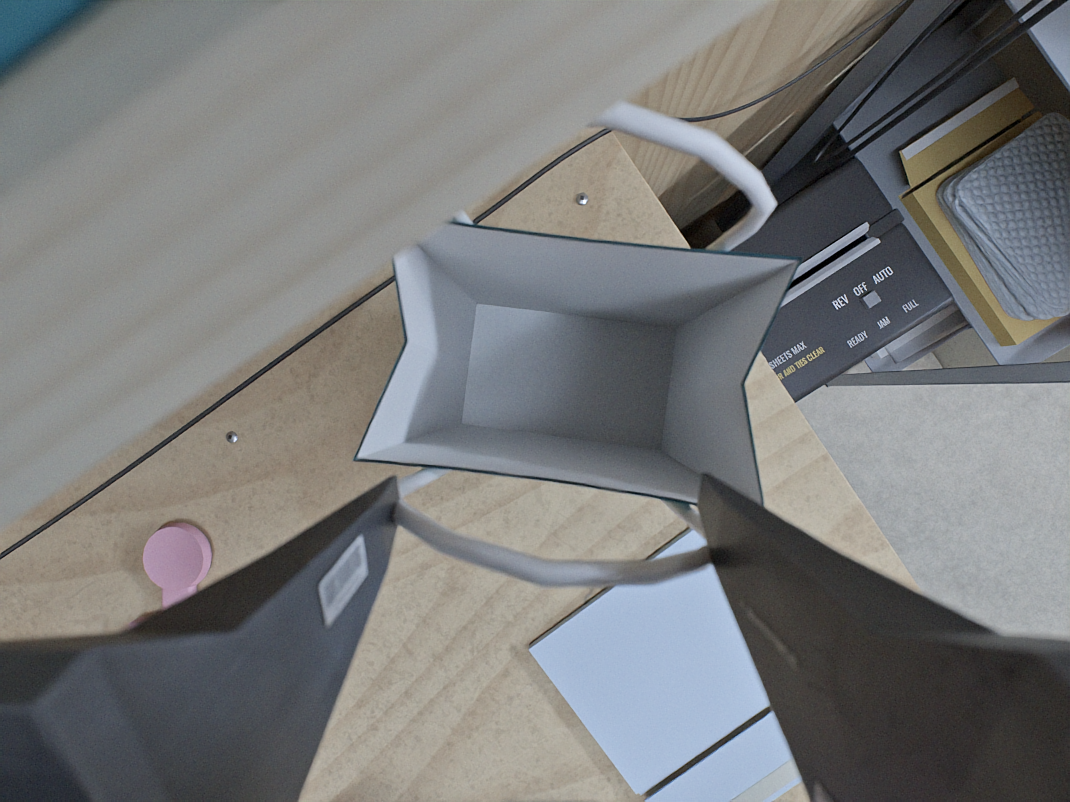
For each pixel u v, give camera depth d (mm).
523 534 331
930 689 59
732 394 165
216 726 67
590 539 328
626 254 166
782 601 88
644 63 51
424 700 336
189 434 344
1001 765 51
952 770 57
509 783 332
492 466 170
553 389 325
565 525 329
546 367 325
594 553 328
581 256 175
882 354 965
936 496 1175
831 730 77
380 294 335
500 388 327
